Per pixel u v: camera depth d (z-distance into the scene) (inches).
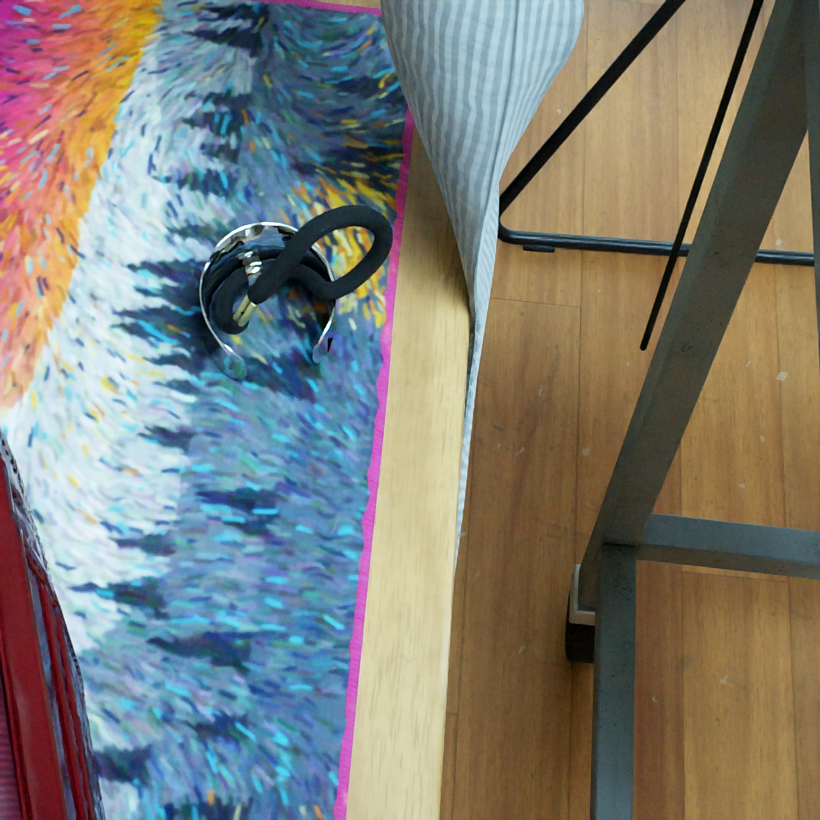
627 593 45.71
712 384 58.57
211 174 22.52
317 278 20.64
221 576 19.69
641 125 63.98
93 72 23.25
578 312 59.65
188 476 20.31
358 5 24.22
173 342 21.22
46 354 21.02
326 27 23.93
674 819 50.96
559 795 51.08
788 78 29.66
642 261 60.91
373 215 19.06
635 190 62.45
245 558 19.85
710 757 51.99
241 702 19.00
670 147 63.55
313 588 19.73
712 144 34.63
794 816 51.26
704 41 66.26
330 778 18.64
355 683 19.20
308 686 19.14
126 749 18.64
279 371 21.13
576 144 63.32
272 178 22.52
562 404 57.77
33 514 19.94
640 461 42.24
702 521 46.94
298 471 20.46
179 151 22.67
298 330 21.44
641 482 43.20
